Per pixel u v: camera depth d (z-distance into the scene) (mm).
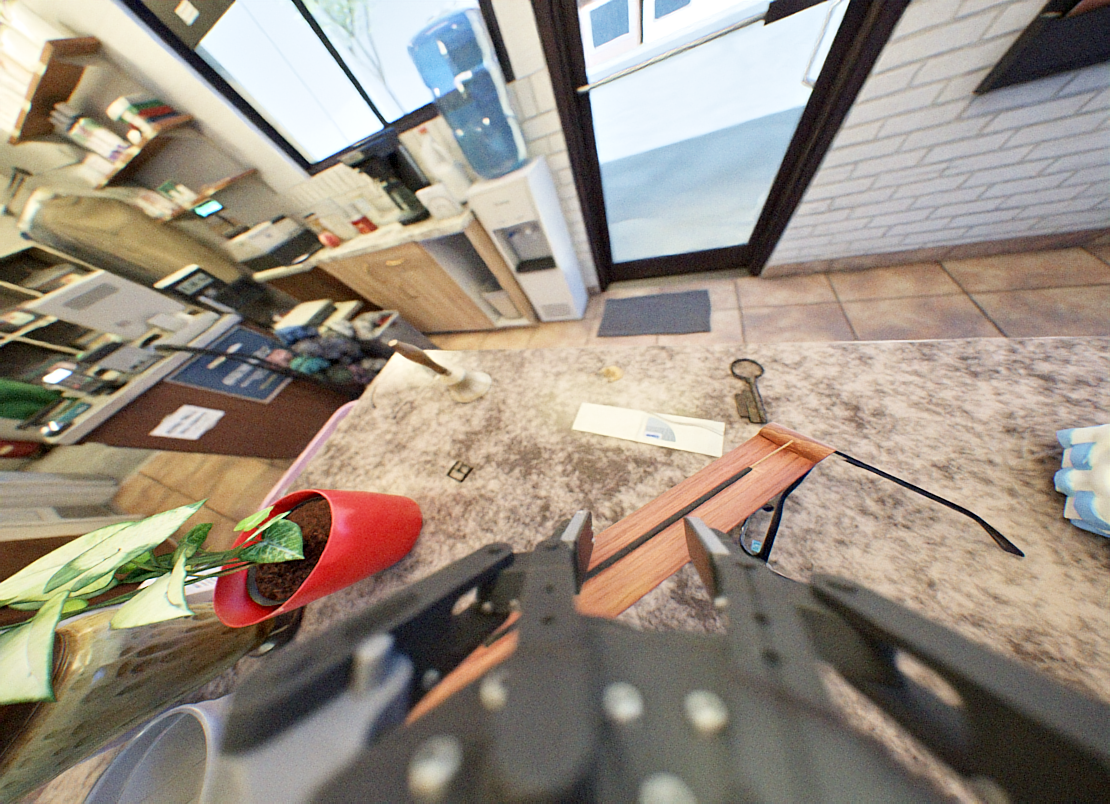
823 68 843
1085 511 164
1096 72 704
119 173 1404
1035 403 218
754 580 62
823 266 1372
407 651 52
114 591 1075
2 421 3110
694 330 1416
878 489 214
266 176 1416
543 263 1364
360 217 1368
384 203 1455
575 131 1044
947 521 193
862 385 264
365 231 1436
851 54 785
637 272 1774
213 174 1459
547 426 345
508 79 924
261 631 262
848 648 53
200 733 204
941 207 1049
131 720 186
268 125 1229
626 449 296
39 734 155
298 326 1286
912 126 853
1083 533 173
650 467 277
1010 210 1021
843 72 816
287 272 1564
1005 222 1062
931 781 140
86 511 1949
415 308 1793
